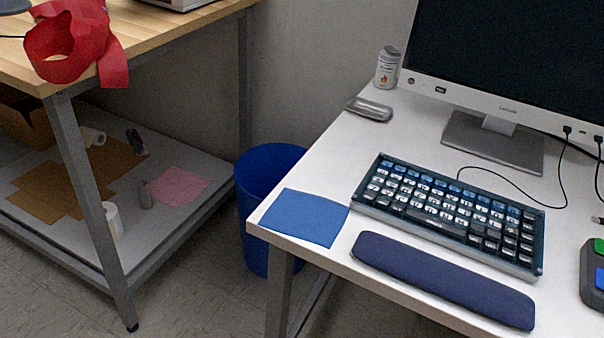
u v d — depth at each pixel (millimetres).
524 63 819
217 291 1408
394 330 1352
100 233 975
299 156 1427
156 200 1422
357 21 1129
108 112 1820
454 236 673
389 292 616
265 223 684
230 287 1426
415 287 611
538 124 866
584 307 608
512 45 811
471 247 661
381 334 1337
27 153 1555
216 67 1461
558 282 641
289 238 664
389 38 1113
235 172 1287
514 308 575
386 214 703
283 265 761
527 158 889
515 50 814
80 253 1221
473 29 829
